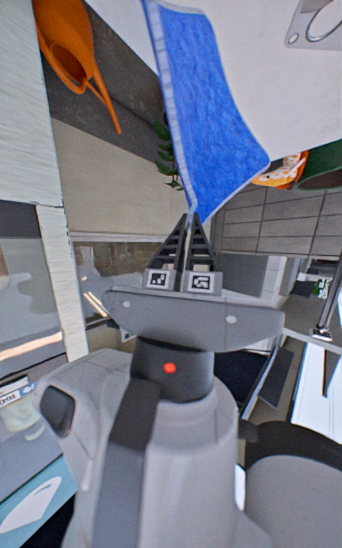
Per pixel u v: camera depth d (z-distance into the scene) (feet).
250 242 5.035
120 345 4.037
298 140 1.262
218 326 0.296
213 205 0.545
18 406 0.851
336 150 2.321
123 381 0.310
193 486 0.186
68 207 2.652
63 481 1.027
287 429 0.396
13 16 0.523
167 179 3.984
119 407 0.234
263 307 0.311
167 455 0.192
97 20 1.783
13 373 0.733
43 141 0.635
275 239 4.497
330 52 0.676
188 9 0.387
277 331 0.272
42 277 1.019
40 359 0.820
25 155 0.608
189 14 0.392
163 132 2.529
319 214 3.742
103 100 2.324
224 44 0.651
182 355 0.271
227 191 0.562
